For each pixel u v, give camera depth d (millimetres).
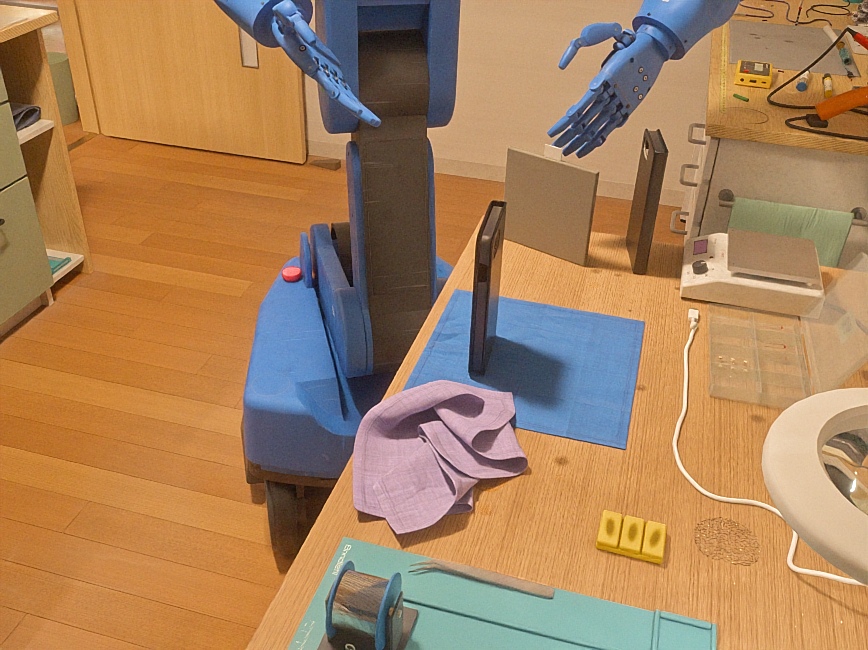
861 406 434
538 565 700
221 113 3174
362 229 1389
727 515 752
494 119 3015
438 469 777
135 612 1535
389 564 693
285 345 1577
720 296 1033
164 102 3217
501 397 875
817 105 1559
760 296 1019
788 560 706
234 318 2335
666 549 718
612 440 829
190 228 2764
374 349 1440
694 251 1103
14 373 2106
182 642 1486
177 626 1513
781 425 427
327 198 2976
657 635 640
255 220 2823
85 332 2260
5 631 1495
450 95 1324
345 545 708
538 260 1124
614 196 3040
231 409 2013
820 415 429
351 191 1399
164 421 1971
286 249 2665
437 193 3034
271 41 1024
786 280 1026
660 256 1142
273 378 1494
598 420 853
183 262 2580
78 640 1484
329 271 1616
